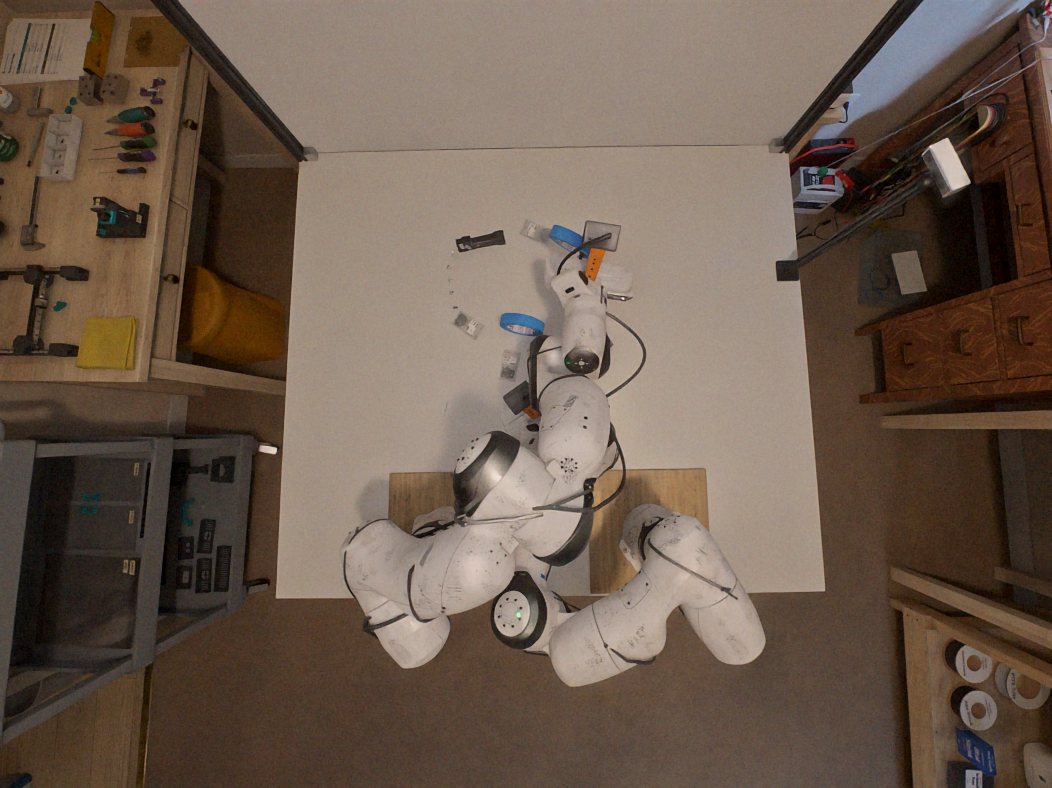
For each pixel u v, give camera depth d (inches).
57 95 42.26
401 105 36.37
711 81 34.24
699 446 38.90
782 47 31.09
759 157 42.02
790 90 35.20
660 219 41.35
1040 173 42.11
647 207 41.50
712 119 38.58
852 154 64.75
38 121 41.96
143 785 61.59
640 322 40.22
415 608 19.14
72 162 41.03
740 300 40.40
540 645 24.98
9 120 42.00
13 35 43.00
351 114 37.28
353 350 40.09
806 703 62.44
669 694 62.72
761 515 38.18
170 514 59.12
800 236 69.84
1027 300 43.34
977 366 48.56
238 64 31.79
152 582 44.85
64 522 45.99
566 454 18.60
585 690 62.86
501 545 17.76
